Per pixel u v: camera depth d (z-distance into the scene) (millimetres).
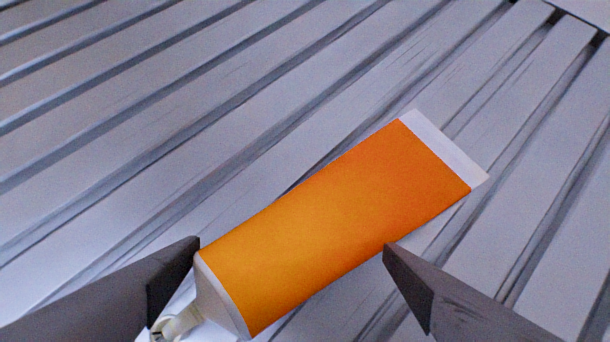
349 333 130
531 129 203
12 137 166
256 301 99
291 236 110
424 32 226
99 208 150
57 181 155
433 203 145
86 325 60
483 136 183
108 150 165
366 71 206
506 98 199
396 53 214
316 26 223
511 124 189
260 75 197
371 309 135
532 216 160
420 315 88
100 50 200
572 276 147
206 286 99
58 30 206
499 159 191
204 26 225
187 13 222
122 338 69
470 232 154
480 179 167
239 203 155
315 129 179
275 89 192
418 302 90
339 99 191
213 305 100
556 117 194
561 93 221
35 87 183
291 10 231
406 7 239
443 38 224
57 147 165
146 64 196
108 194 166
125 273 84
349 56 210
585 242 155
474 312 72
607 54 226
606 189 171
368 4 239
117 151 165
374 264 144
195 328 128
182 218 150
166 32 211
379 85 199
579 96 204
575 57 222
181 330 103
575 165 178
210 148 169
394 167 148
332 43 215
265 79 202
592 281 146
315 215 118
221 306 97
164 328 103
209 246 110
